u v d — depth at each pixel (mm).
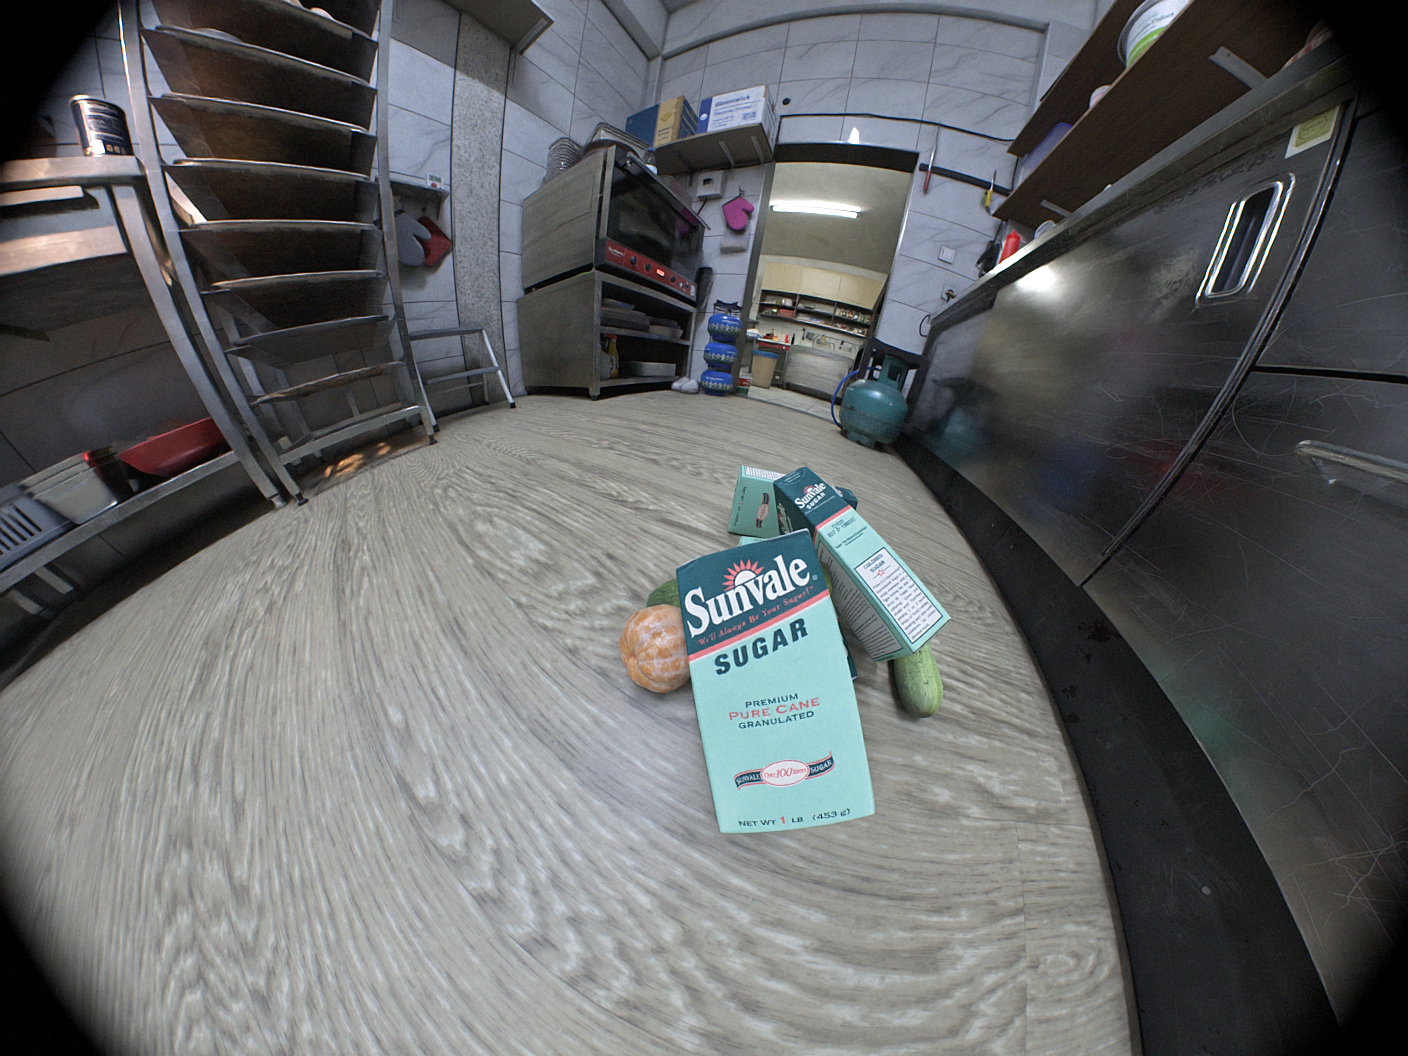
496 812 81
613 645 206
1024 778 95
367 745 66
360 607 140
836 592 195
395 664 122
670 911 61
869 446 1109
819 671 114
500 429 664
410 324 504
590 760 129
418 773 75
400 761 73
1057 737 113
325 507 226
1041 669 193
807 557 141
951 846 74
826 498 191
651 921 55
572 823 92
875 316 3045
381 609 151
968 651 230
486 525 295
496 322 866
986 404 435
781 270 3022
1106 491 124
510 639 184
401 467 404
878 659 166
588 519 342
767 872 83
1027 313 242
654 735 153
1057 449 214
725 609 142
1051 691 163
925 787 117
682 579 157
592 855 80
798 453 746
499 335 925
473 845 59
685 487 454
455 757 96
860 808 77
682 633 161
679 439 677
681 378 1611
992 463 401
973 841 71
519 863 62
